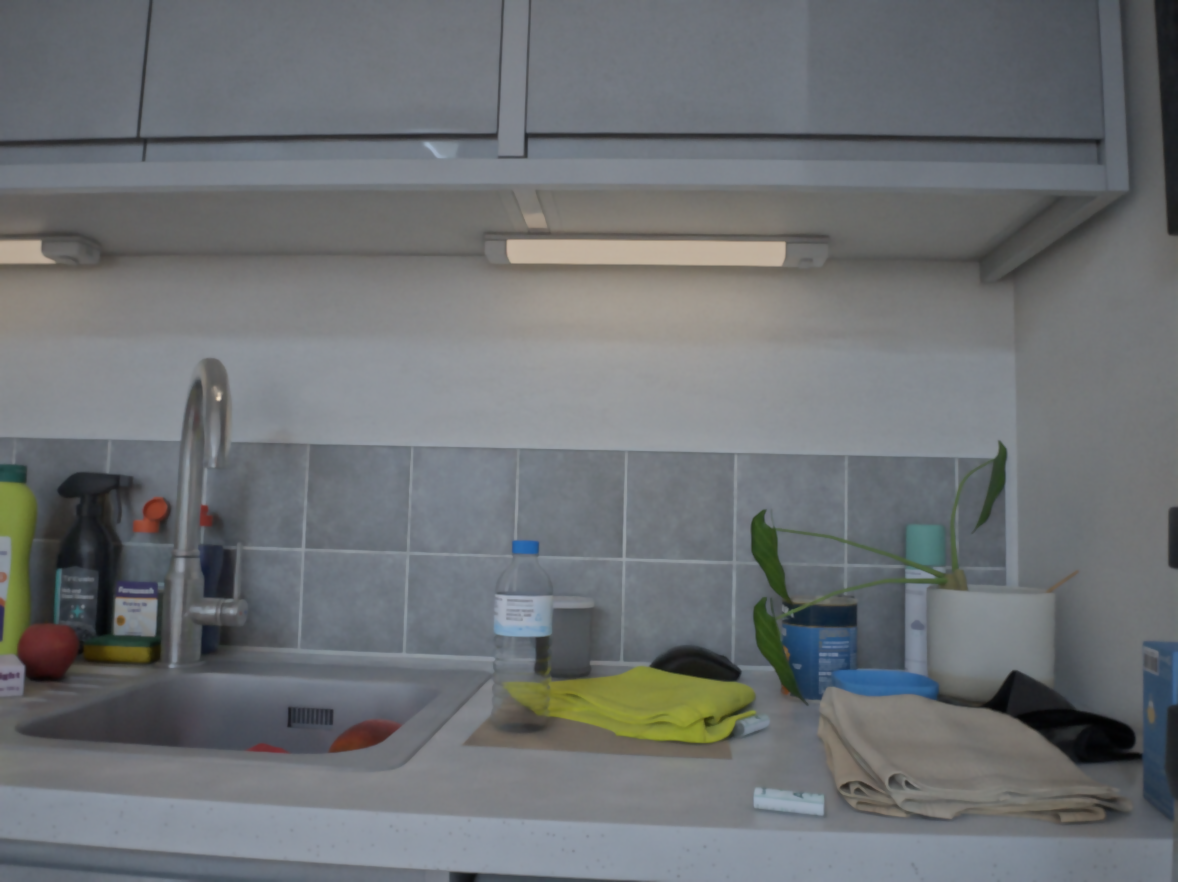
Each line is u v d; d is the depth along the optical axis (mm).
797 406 1274
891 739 761
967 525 1238
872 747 702
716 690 919
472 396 1302
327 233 1227
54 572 1309
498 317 1310
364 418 1309
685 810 631
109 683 1032
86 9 990
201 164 967
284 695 1081
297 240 1261
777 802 627
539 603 850
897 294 1279
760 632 973
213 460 975
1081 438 1058
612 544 1265
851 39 935
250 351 1327
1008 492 1238
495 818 606
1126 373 957
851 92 930
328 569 1285
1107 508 992
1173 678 618
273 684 1084
